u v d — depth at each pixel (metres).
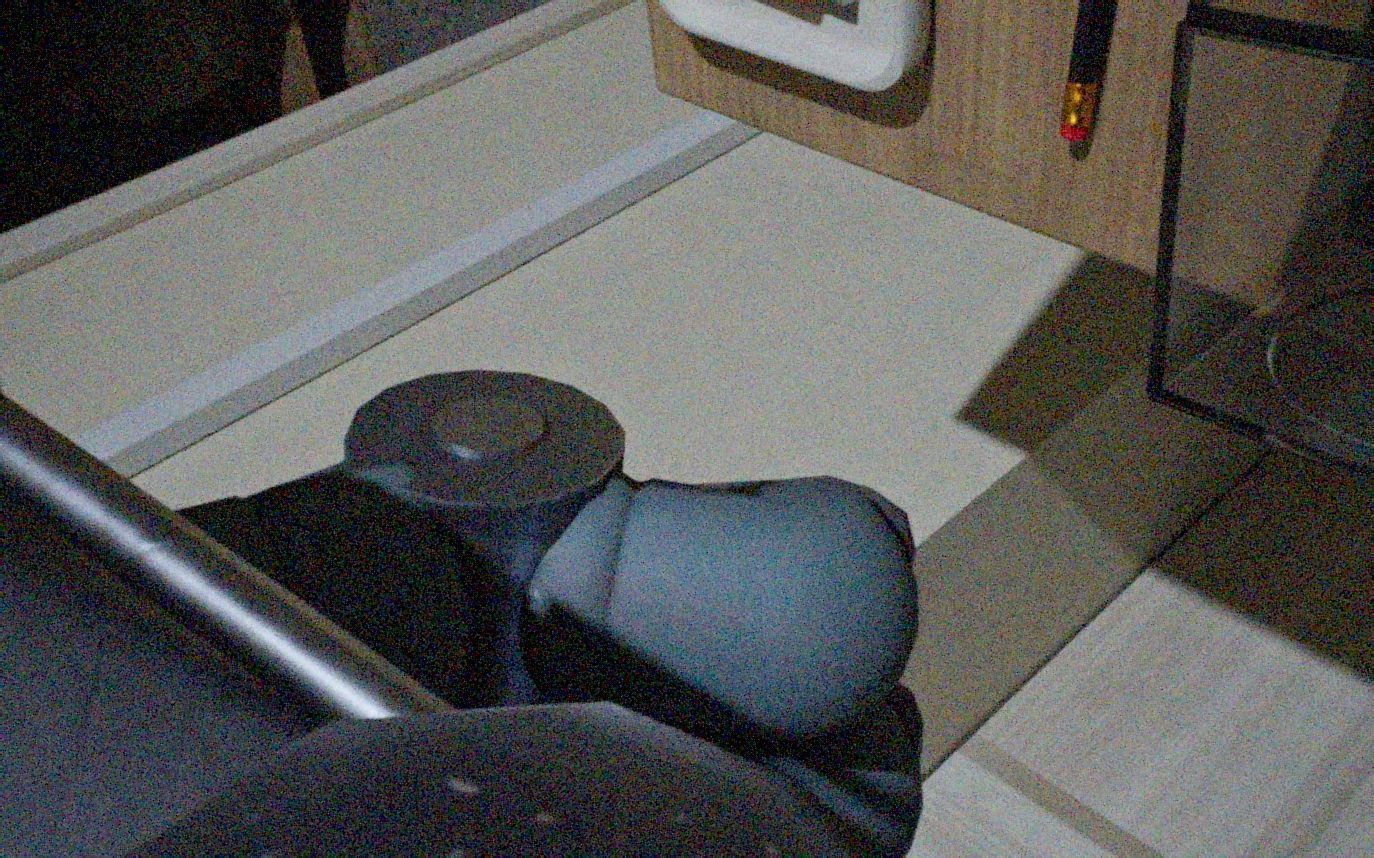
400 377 0.903
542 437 0.089
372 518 0.081
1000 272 0.934
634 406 0.858
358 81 2.616
